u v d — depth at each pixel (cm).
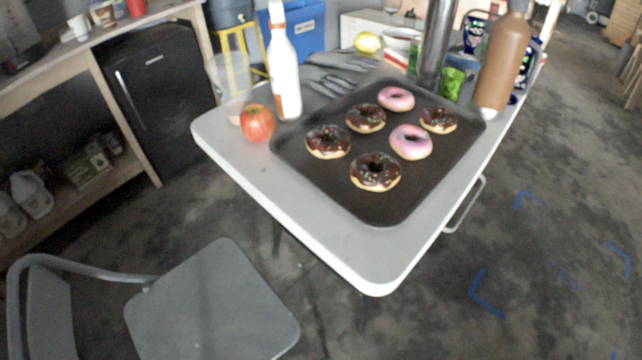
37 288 36.6
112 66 101.5
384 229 40.5
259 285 65.9
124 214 139.7
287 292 109.1
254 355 53.9
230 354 53.9
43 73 80.5
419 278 109.9
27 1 72.6
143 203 145.1
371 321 99.0
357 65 78.8
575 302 91.5
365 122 56.7
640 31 192.0
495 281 104.9
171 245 125.6
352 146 56.4
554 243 113.5
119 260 119.0
